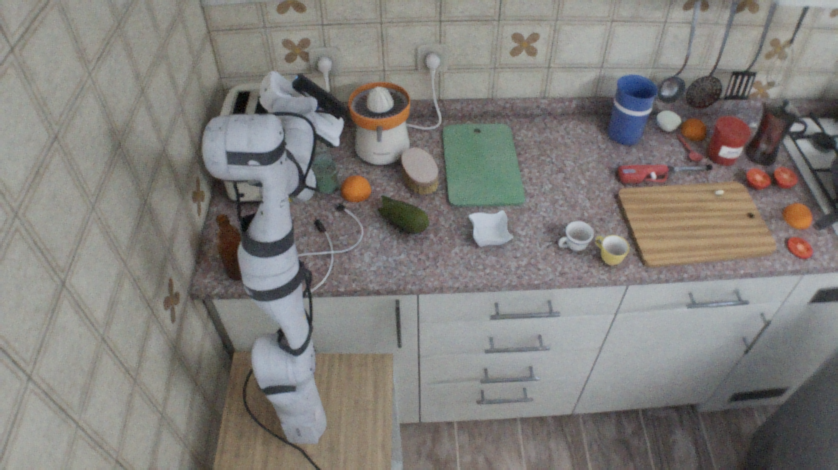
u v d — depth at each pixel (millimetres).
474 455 2019
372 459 1253
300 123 1243
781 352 1782
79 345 875
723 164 1646
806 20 1583
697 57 1674
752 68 1704
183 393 1301
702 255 1424
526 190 1587
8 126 715
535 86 1738
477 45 1631
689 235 1465
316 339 1578
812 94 1779
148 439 1098
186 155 1390
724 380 1898
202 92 1510
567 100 1755
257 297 959
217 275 1407
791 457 1571
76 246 883
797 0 1152
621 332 1622
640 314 1560
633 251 1454
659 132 1742
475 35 1608
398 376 1743
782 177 1582
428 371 1728
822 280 1497
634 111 1612
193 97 1442
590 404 1955
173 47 1305
